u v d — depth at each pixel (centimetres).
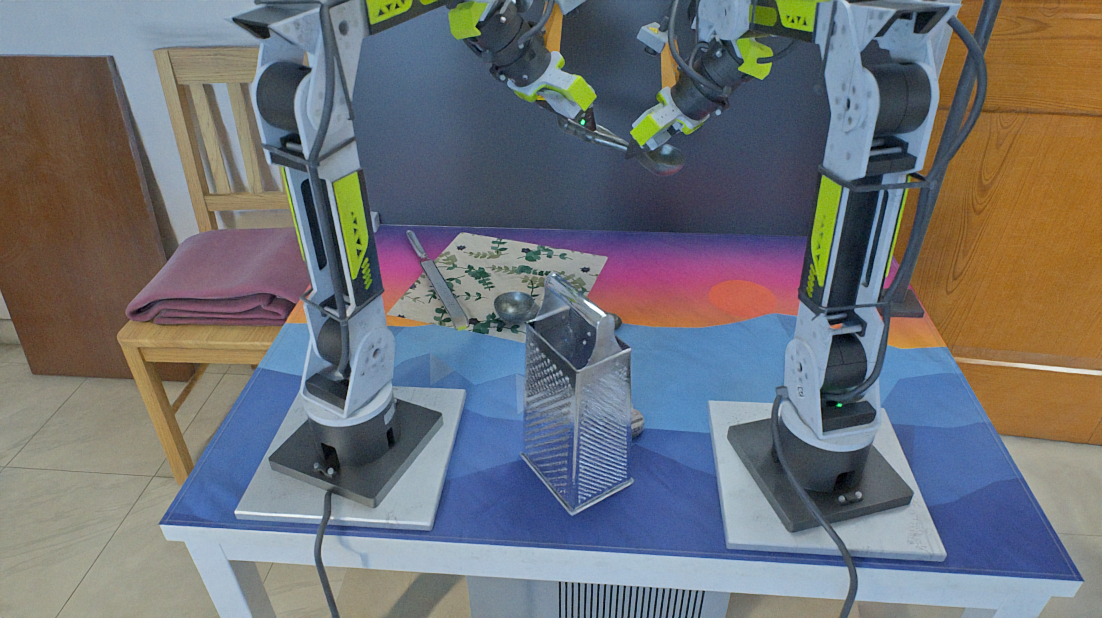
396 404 86.9
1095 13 132.4
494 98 114.7
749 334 101.9
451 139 119.3
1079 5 132.8
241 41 167.9
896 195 64.1
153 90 176.9
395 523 75.2
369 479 77.8
